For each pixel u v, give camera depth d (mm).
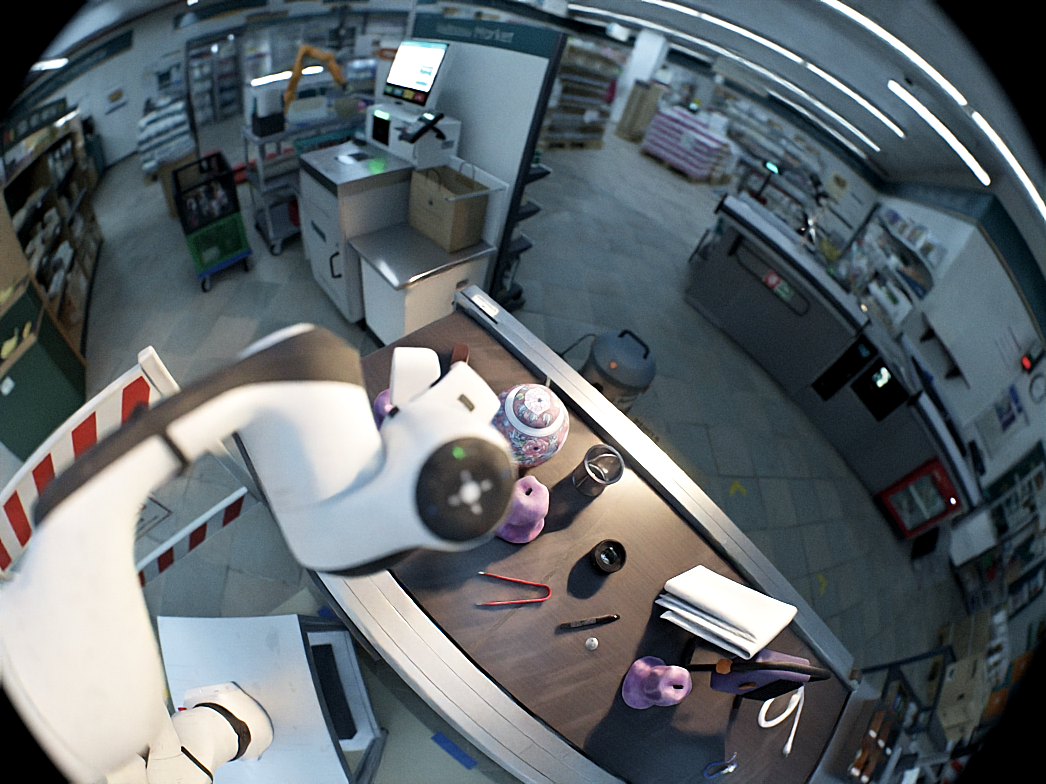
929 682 991
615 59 6076
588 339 2211
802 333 2132
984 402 1439
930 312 1767
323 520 207
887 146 3024
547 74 988
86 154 1947
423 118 1115
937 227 1778
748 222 2008
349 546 210
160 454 122
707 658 522
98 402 402
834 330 1917
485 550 581
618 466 637
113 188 2477
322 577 489
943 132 792
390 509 203
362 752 824
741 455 1972
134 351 1433
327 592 503
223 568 1070
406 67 1134
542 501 535
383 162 1310
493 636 502
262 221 2072
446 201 1157
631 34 7290
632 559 620
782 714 442
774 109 6139
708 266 2466
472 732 389
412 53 1083
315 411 205
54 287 906
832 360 2049
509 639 504
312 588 1148
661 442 1880
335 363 217
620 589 583
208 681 424
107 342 1392
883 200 4503
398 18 4648
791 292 2034
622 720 442
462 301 883
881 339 1709
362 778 482
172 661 410
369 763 577
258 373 180
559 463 704
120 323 1494
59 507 65
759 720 437
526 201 1638
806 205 7159
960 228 1263
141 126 1918
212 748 231
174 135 2406
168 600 896
